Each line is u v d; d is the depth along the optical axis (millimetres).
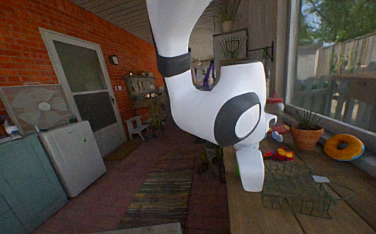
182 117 247
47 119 1467
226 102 188
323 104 621
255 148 320
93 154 1703
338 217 262
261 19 1142
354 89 469
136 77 3519
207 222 1040
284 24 812
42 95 1419
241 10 1863
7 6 1346
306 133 464
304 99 759
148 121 3512
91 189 1599
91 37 2321
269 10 968
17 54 1409
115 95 2796
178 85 257
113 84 2761
